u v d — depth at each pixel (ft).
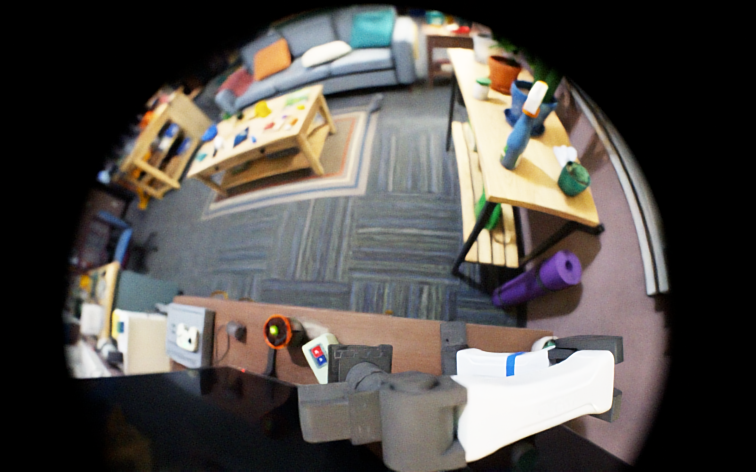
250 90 4.072
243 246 4.714
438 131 4.034
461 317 3.574
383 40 2.892
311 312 2.137
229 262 4.764
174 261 5.465
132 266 6.616
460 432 0.492
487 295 3.513
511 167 1.262
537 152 1.257
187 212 5.655
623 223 0.943
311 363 1.838
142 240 6.589
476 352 1.290
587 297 1.555
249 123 3.415
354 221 4.159
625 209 0.883
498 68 1.078
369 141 4.349
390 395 0.488
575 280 1.479
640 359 0.788
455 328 1.819
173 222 5.853
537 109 0.722
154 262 5.902
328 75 3.704
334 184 4.364
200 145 6.434
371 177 4.209
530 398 0.437
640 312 0.833
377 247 4.003
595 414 0.453
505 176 1.309
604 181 1.052
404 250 3.895
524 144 1.006
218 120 6.520
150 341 2.522
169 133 4.625
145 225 6.733
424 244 3.832
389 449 0.482
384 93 4.535
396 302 3.827
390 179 4.115
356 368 0.961
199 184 5.744
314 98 3.079
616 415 0.371
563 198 1.186
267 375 2.030
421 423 0.449
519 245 3.276
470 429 0.438
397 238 3.945
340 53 3.182
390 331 1.964
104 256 7.476
